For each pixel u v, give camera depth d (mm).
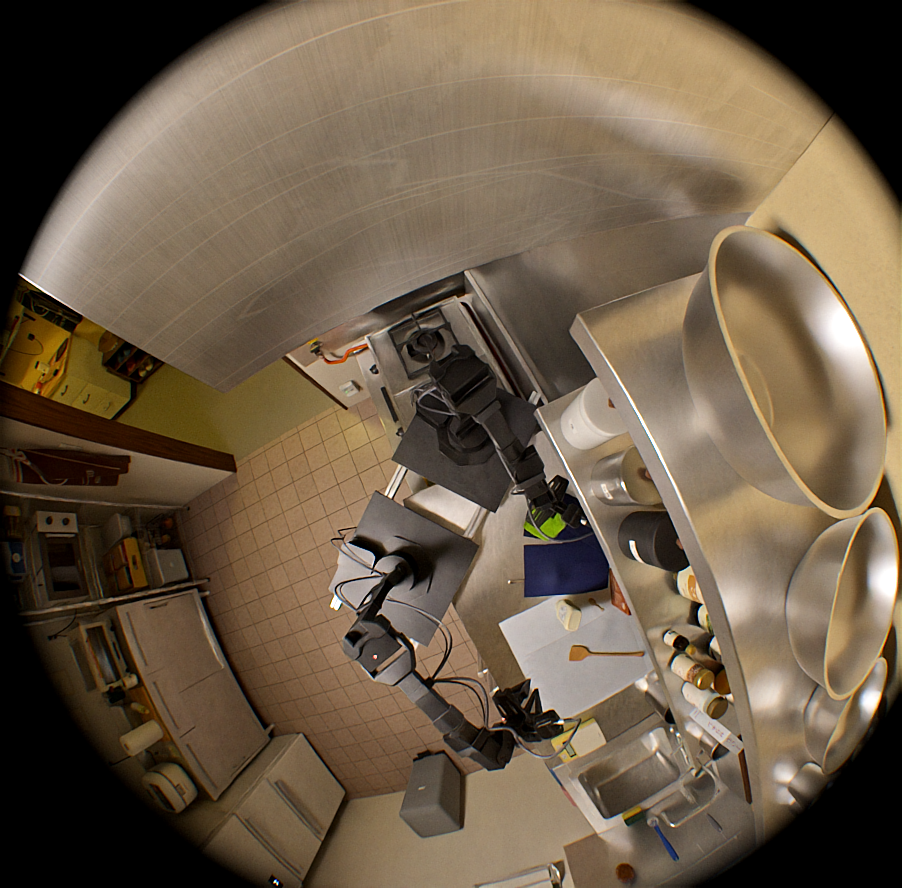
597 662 871
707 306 153
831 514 114
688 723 437
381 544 905
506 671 869
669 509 242
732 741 322
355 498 1762
